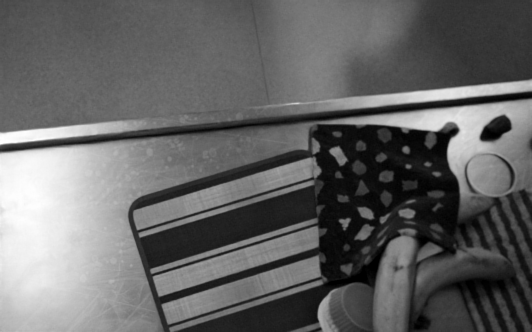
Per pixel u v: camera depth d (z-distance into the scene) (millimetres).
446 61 1718
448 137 713
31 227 697
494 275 655
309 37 1730
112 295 681
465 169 718
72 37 1723
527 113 735
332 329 630
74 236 696
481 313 677
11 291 681
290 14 1746
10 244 693
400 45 1728
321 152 714
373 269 691
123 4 1748
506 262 658
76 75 1697
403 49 1725
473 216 670
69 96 1683
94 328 673
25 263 688
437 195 679
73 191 707
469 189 713
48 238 695
